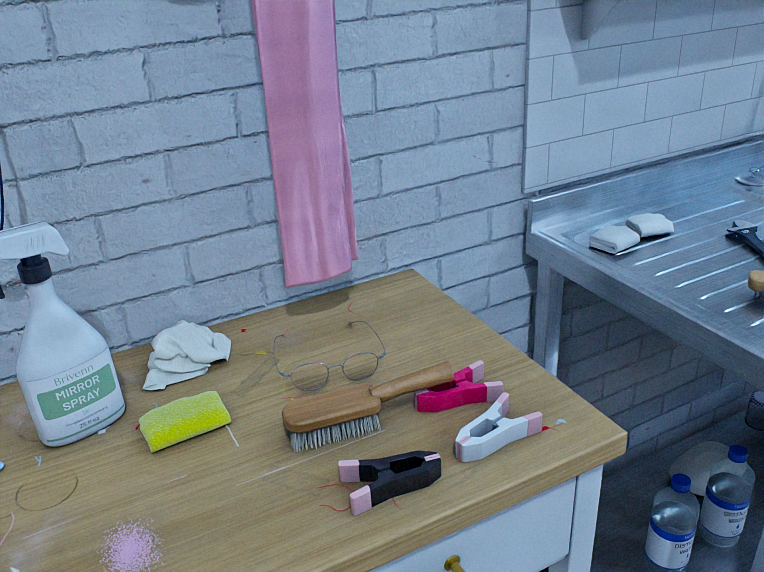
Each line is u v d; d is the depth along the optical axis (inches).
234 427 33.56
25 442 33.38
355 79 40.61
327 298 44.47
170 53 35.46
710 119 55.04
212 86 37.07
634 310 42.31
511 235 50.87
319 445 32.00
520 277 52.95
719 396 73.18
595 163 51.22
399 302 43.47
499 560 32.26
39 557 27.05
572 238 49.00
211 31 35.94
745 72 54.78
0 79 32.45
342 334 40.52
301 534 27.44
